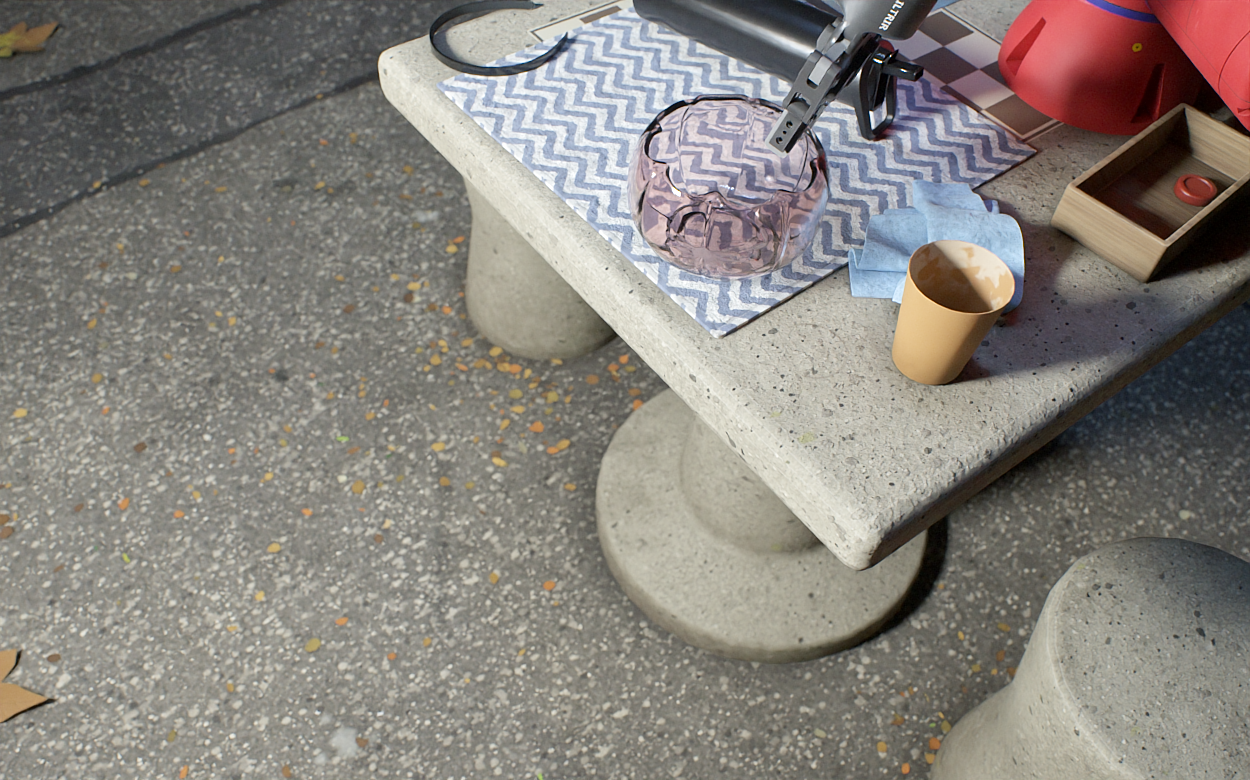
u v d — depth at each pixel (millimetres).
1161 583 1090
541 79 1060
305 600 1510
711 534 1503
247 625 1482
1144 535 1654
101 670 1430
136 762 1357
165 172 2058
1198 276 937
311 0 2451
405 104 1077
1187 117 1022
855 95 983
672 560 1502
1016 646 1524
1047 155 1033
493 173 987
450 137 1025
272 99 2216
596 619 1516
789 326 874
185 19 2378
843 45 792
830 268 913
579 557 1577
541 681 1454
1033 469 1723
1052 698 1030
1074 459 1740
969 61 1126
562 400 1760
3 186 2009
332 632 1482
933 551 1616
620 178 972
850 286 906
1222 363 1891
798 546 1477
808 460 791
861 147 1019
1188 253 955
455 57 1082
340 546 1567
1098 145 1047
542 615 1515
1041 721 1069
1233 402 1835
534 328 1762
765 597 1471
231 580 1524
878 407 825
